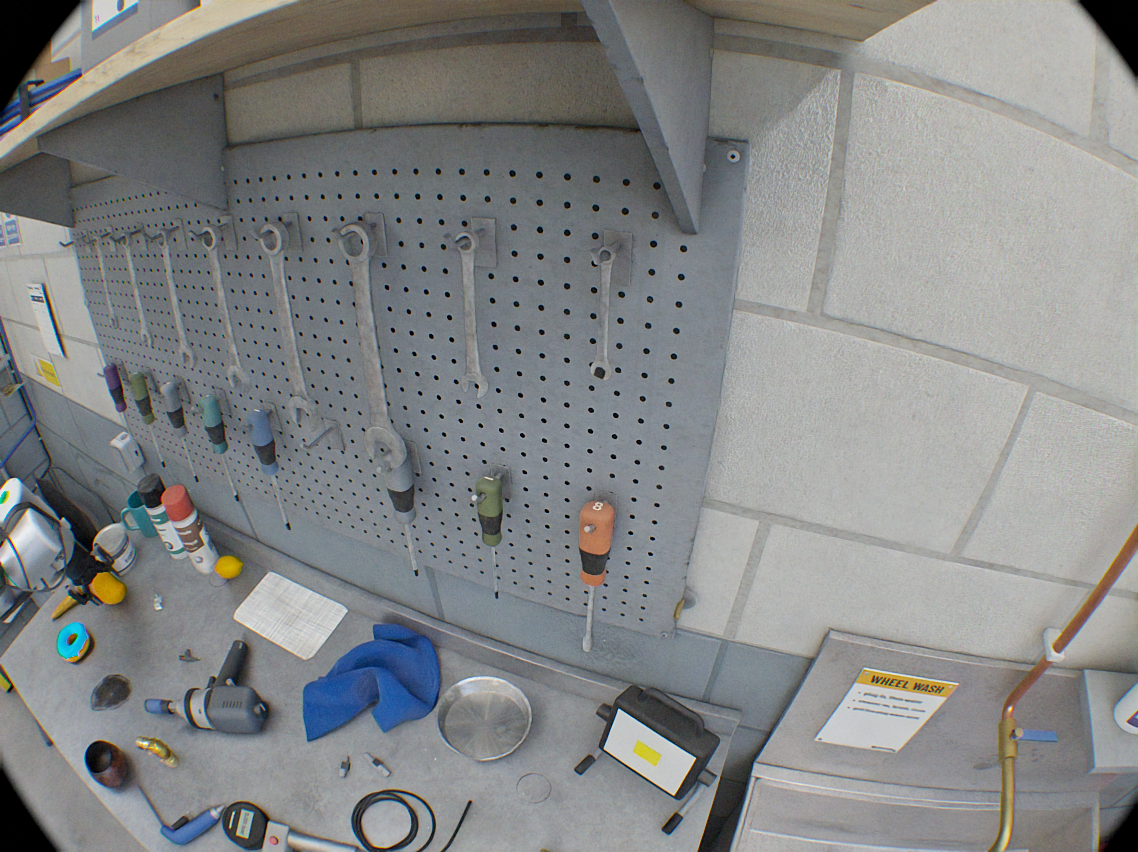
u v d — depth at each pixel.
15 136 0.285
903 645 0.640
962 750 0.708
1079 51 0.246
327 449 0.788
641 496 0.634
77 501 1.380
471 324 0.538
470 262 0.505
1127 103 0.245
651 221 0.464
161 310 0.773
